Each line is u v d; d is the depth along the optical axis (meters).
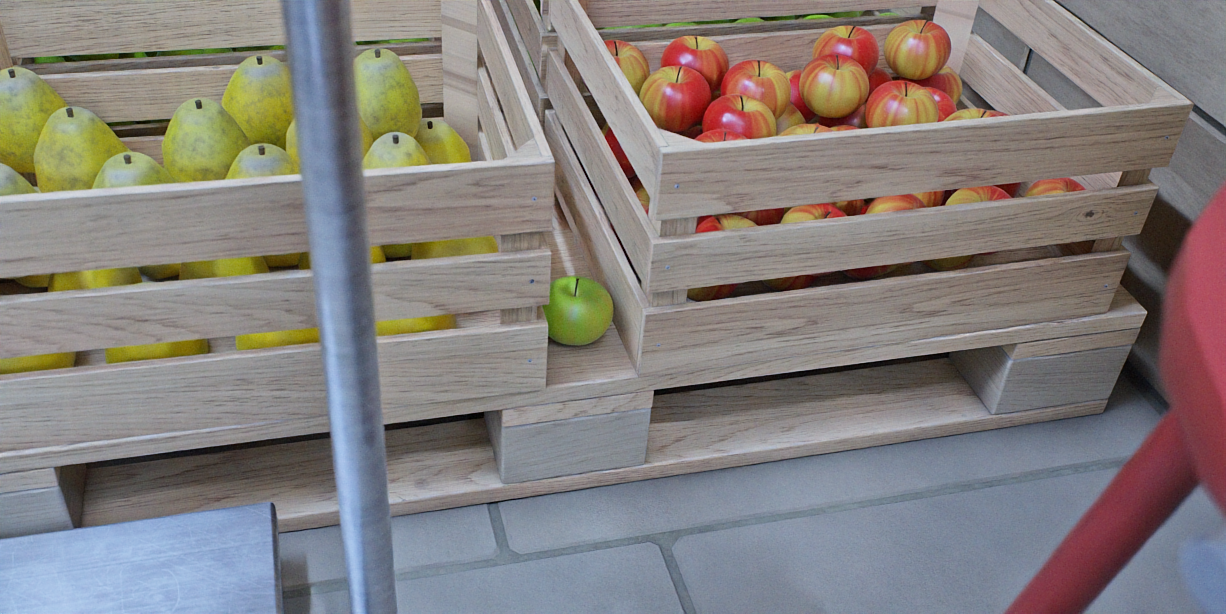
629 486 1.174
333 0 0.535
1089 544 0.616
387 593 0.803
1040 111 1.248
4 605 0.928
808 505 1.167
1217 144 1.187
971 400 1.268
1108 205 1.101
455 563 1.089
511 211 0.934
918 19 1.389
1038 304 1.163
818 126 1.100
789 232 1.020
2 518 1.009
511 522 1.129
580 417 1.104
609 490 1.168
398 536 1.108
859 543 1.129
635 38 1.322
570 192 1.250
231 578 0.960
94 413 0.966
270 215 0.887
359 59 1.130
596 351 1.110
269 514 1.016
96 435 0.981
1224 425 0.379
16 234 0.850
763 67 1.196
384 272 0.943
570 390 1.077
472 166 0.902
